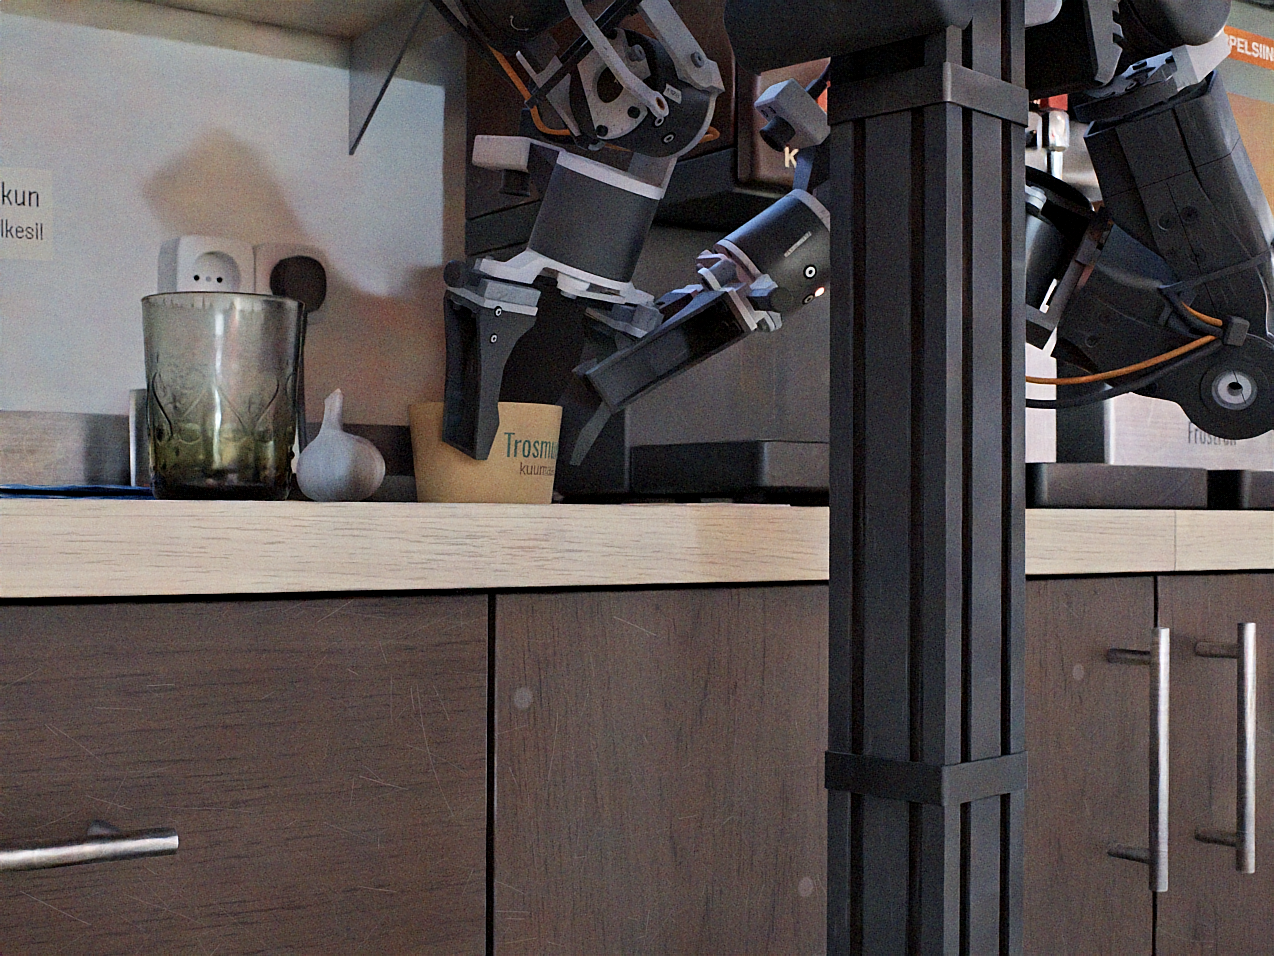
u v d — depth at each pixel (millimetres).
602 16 847
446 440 857
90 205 1307
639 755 882
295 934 769
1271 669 1209
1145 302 867
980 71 702
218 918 747
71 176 1299
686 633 901
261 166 1390
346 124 1436
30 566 672
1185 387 873
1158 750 1067
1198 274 853
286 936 766
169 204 1344
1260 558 1152
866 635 707
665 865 891
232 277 1344
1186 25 792
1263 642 1204
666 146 849
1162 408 1551
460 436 859
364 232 1445
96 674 717
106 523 691
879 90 705
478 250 1389
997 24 712
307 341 1413
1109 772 1102
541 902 846
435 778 812
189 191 1354
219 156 1369
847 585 715
